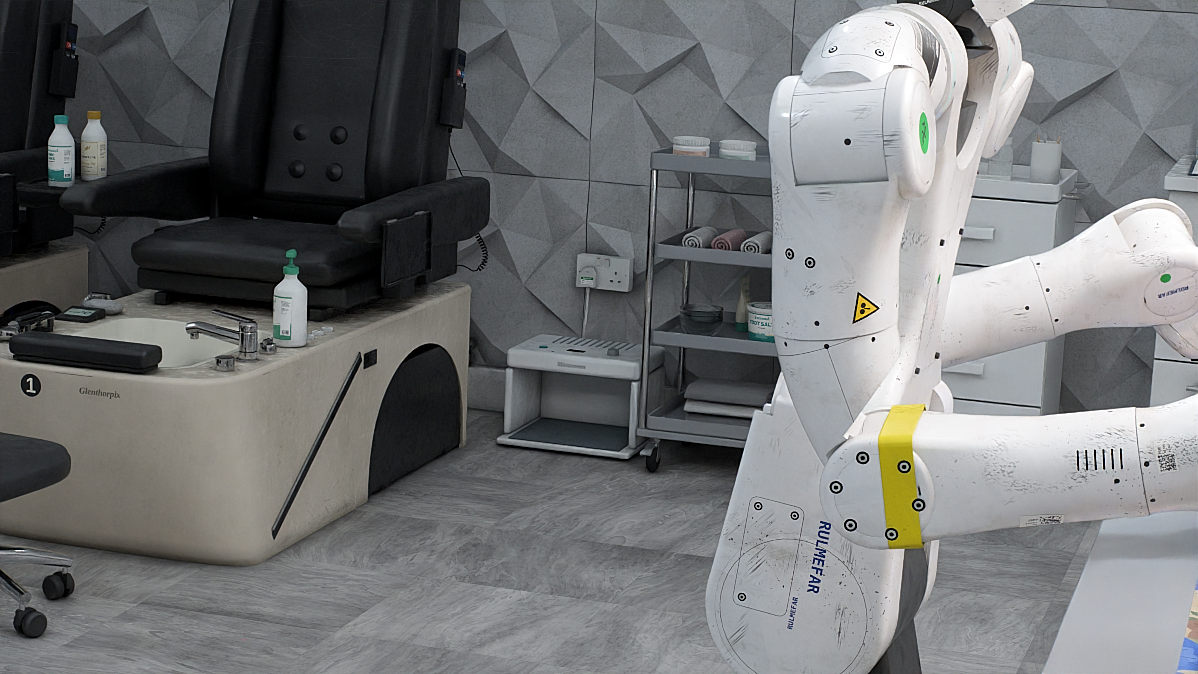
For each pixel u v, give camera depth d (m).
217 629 4.494
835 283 1.687
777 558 1.918
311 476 5.134
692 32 6.088
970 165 1.937
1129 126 5.784
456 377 5.935
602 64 6.201
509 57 6.264
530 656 4.418
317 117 5.786
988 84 1.956
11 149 5.990
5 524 5.032
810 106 1.669
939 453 1.708
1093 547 2.308
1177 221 2.147
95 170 5.604
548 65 6.235
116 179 5.505
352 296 5.397
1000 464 1.701
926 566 2.032
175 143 6.624
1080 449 1.691
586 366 5.977
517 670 4.337
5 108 5.965
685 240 5.772
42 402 4.824
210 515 4.844
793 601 1.919
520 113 6.271
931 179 1.703
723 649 1.948
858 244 1.677
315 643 4.438
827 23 5.993
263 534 4.931
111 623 4.501
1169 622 2.076
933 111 1.714
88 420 4.806
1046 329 2.134
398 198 5.375
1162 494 1.684
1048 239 5.427
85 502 4.914
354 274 5.425
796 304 1.703
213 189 5.889
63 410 4.815
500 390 6.418
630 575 4.966
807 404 1.727
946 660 4.503
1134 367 5.893
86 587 4.717
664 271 6.250
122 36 6.638
